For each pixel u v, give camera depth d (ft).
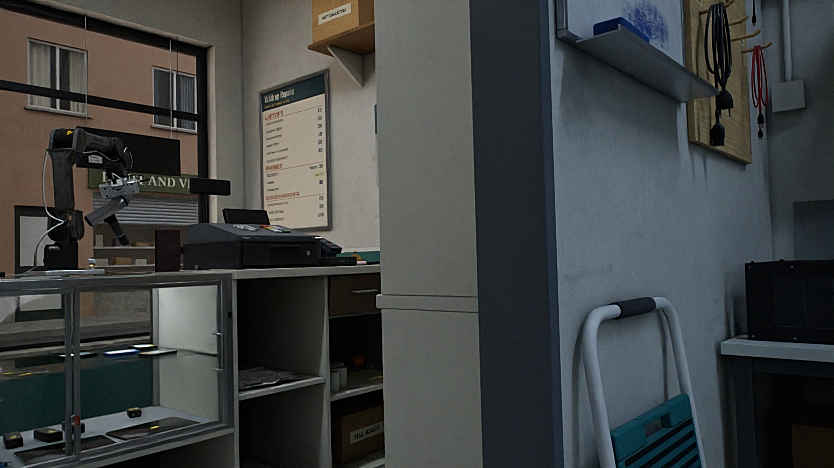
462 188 3.610
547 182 2.893
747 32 6.163
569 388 3.052
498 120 3.047
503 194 3.024
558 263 3.021
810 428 5.339
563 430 2.988
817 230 6.339
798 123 6.458
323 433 7.924
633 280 3.715
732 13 5.519
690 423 3.805
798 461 5.389
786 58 6.478
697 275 4.641
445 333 3.683
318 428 7.989
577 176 3.215
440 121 3.723
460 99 3.625
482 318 3.099
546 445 2.857
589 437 3.192
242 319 9.001
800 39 6.453
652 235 3.981
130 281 6.072
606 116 3.521
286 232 7.989
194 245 7.814
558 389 2.888
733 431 5.189
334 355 10.296
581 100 3.288
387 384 3.992
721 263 5.132
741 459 4.849
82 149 6.268
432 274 3.753
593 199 3.347
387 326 3.997
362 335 10.614
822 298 4.636
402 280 3.914
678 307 4.295
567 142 3.147
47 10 10.649
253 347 8.953
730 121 5.312
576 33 3.187
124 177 7.322
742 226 5.696
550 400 2.846
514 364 2.974
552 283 2.888
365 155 10.704
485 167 3.096
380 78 4.059
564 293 3.054
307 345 8.151
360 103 10.798
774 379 6.409
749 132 5.806
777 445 6.384
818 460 5.301
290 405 8.375
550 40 3.056
